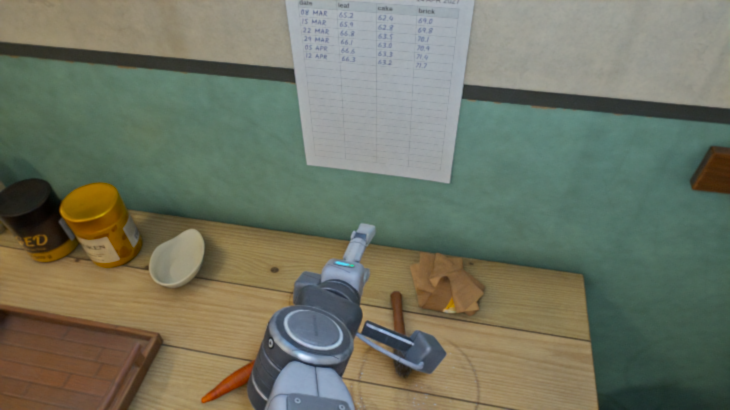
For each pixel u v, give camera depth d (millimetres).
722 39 515
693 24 511
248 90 680
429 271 796
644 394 1028
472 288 733
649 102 578
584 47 549
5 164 907
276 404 272
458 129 657
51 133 823
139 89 718
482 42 568
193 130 754
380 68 616
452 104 631
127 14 635
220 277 814
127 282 811
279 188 807
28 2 652
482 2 537
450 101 629
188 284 806
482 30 559
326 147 722
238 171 798
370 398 672
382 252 843
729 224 679
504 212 746
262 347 325
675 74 551
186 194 865
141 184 870
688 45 526
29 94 769
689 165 627
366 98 651
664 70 550
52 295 797
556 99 599
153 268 794
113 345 726
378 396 674
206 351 724
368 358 712
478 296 735
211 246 859
